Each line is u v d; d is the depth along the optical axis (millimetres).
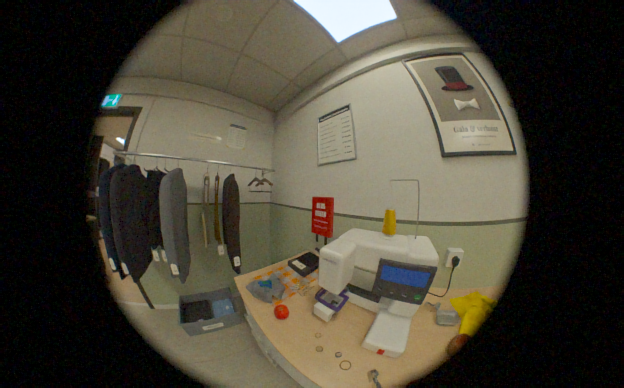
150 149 455
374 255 299
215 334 340
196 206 821
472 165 199
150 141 443
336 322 254
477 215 168
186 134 724
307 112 1013
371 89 565
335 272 278
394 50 368
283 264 670
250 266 1162
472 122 157
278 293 387
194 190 815
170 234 352
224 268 934
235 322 548
